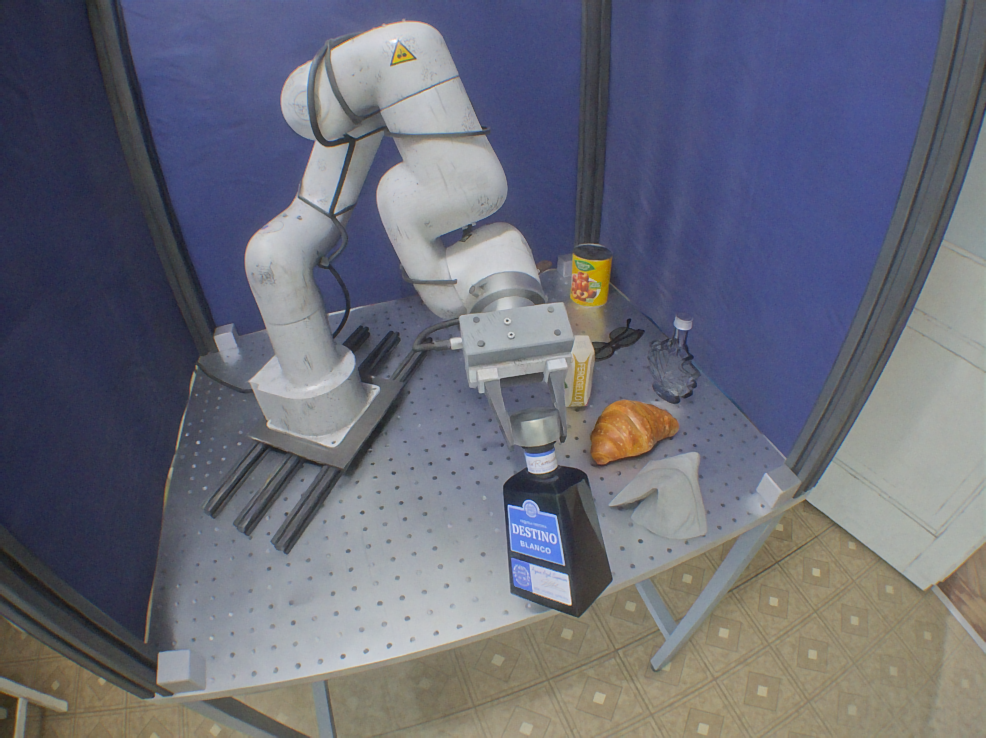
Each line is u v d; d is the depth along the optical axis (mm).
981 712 748
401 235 430
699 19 521
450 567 501
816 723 872
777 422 601
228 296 825
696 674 1037
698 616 812
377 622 448
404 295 958
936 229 311
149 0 479
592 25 694
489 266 443
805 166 455
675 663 1069
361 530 539
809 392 534
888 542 1171
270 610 452
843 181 411
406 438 658
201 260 766
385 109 371
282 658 410
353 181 548
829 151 416
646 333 839
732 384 688
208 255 765
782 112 457
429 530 545
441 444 647
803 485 523
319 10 590
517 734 956
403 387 708
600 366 769
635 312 895
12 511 271
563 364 419
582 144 859
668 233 757
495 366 419
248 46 586
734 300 639
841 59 357
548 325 417
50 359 368
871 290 378
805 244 490
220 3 527
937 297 863
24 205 339
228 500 565
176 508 554
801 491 534
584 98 801
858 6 312
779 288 550
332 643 427
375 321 901
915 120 307
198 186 687
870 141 362
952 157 261
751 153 527
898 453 1082
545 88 790
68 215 424
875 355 390
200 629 425
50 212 385
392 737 948
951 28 217
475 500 573
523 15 692
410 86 349
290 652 416
